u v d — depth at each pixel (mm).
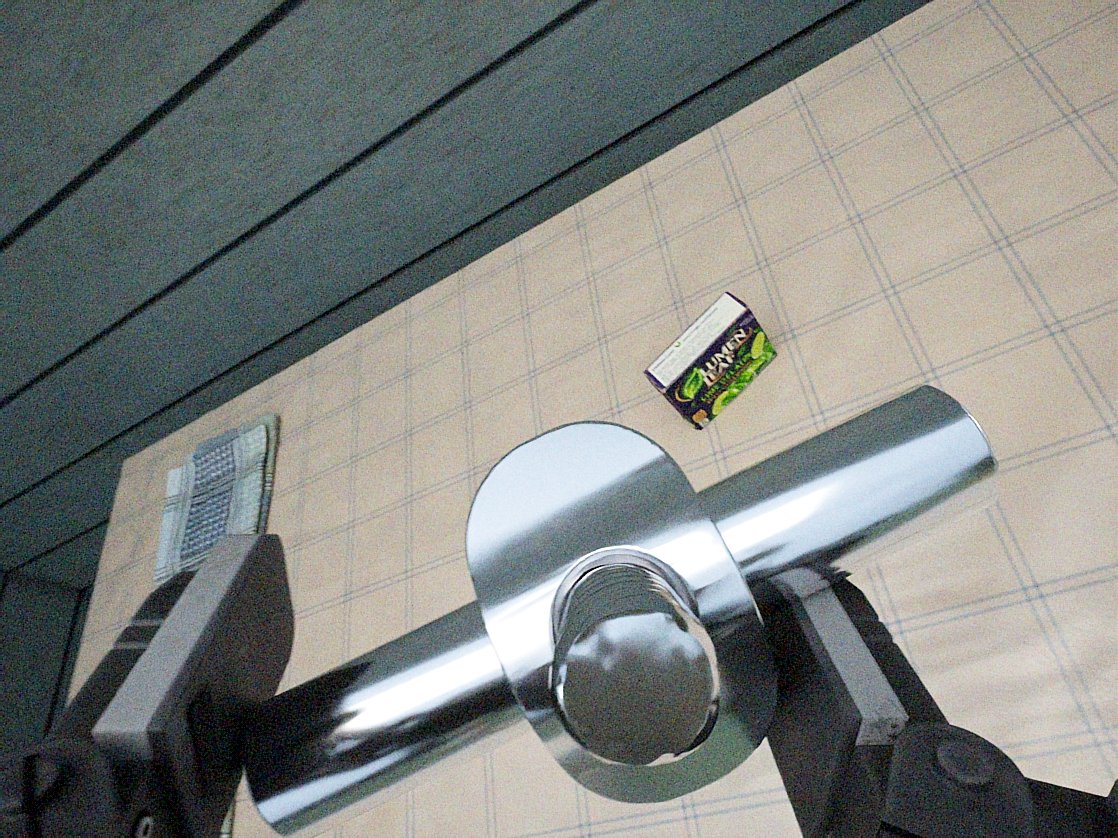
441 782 577
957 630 435
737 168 679
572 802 515
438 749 88
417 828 571
